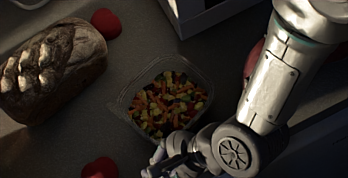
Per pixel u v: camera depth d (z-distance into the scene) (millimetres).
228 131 560
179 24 819
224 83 836
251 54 772
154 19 900
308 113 801
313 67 495
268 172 872
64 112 846
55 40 786
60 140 827
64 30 793
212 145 581
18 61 784
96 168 769
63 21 811
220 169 595
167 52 871
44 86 760
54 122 841
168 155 653
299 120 798
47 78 759
